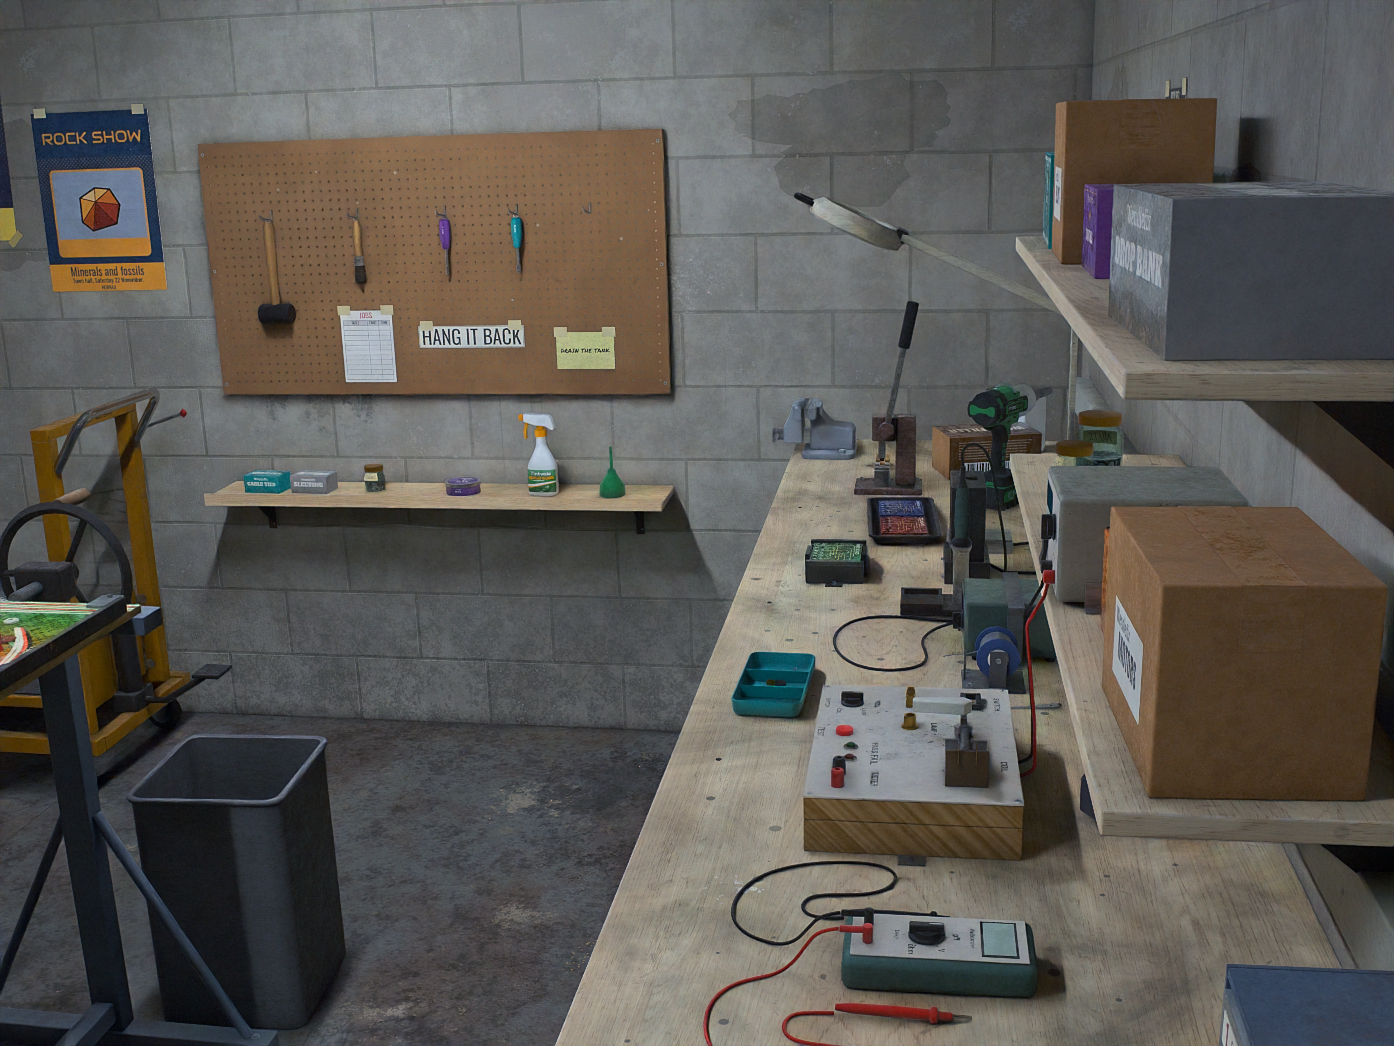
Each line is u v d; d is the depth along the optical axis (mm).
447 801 3835
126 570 2600
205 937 2813
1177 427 2360
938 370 3853
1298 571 1136
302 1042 2817
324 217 3976
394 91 3878
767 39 3698
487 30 3798
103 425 4266
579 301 3929
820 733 1800
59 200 4101
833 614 2451
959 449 3326
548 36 3779
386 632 4302
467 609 4242
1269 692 1126
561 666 4244
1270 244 1057
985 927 1413
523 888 3382
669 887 1582
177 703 4336
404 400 4103
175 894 2794
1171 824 1134
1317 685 1120
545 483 3949
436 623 4269
